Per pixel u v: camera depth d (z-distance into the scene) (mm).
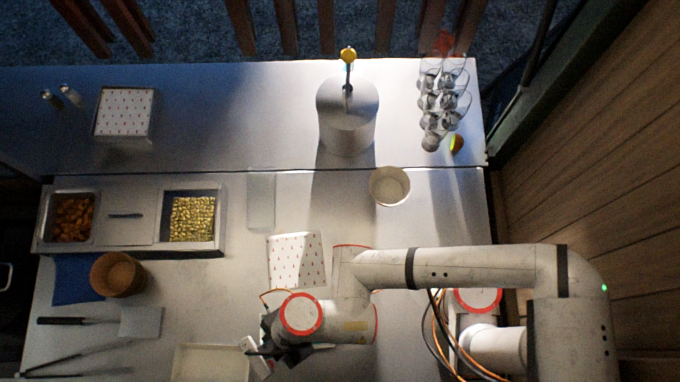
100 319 1360
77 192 1396
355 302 915
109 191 1392
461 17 762
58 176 1495
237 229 1441
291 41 763
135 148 1524
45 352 1332
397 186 1381
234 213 1456
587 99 1013
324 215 1454
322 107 1334
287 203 1466
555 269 774
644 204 828
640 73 834
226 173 1497
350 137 1370
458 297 1152
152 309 1354
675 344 758
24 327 1676
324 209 1460
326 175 1494
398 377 1310
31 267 1741
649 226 816
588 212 1017
